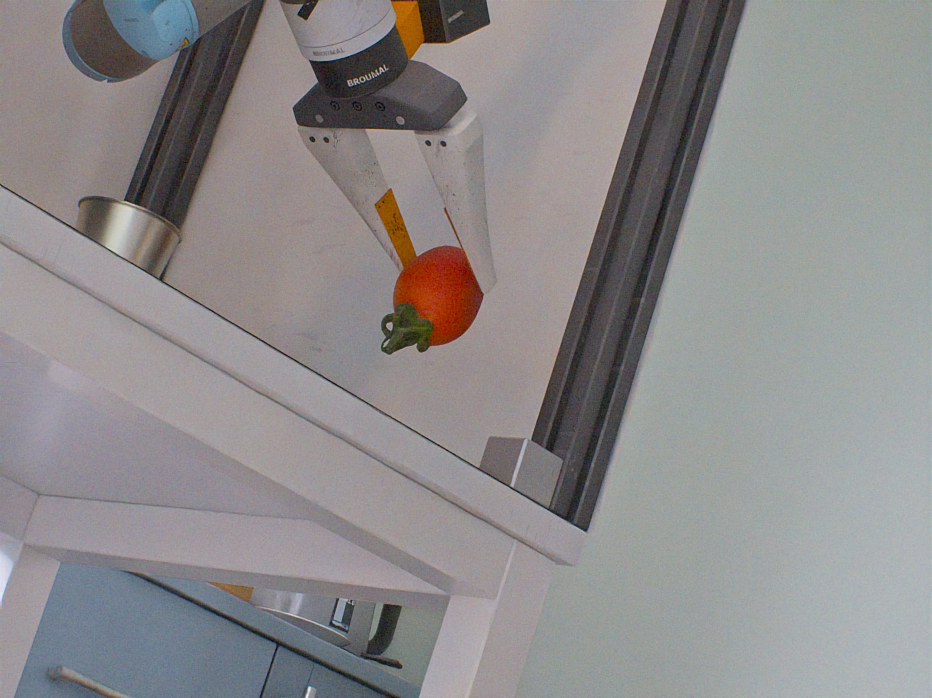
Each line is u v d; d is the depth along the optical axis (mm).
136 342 1411
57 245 1358
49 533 1980
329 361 1926
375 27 1498
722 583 2886
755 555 2871
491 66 1950
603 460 1678
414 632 3186
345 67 1507
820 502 2841
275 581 1802
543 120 1880
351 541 1585
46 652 2405
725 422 2989
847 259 2968
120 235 1546
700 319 3087
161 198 2116
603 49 1871
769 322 3009
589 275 1713
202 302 2076
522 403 1773
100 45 1507
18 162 2062
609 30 1876
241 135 2135
